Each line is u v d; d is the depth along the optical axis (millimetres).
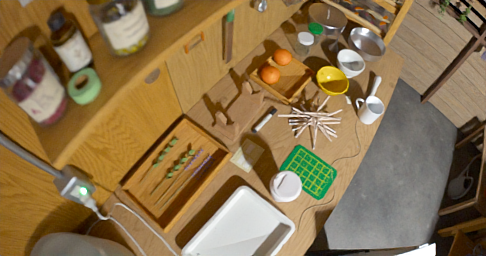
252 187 792
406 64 1994
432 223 1542
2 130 280
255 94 867
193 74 786
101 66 343
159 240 698
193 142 843
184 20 390
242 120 883
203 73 835
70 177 477
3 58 193
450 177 1724
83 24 346
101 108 309
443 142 1884
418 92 2127
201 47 728
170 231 714
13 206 359
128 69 340
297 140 871
